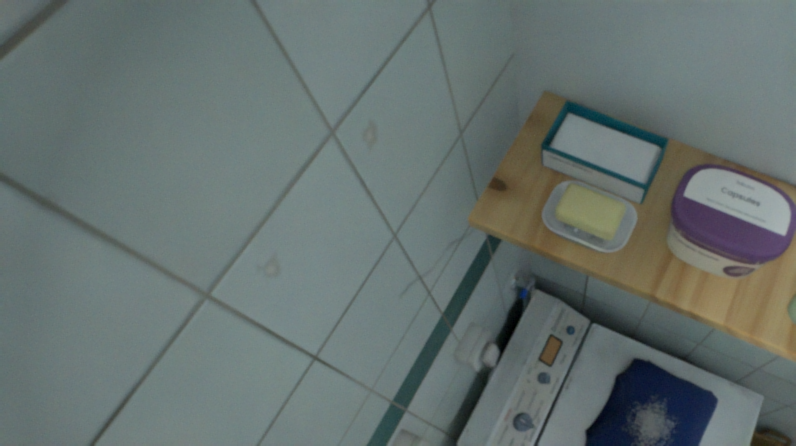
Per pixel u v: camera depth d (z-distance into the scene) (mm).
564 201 514
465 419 1134
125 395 284
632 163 554
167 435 326
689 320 1023
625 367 1103
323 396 494
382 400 638
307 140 335
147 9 217
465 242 685
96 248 237
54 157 207
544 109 605
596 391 1082
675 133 591
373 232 458
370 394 596
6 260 206
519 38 562
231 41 258
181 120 250
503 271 927
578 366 1099
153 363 293
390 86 395
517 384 1028
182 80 243
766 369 1082
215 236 298
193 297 301
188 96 249
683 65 505
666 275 537
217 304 320
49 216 214
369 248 463
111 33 208
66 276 230
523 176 571
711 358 1158
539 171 574
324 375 479
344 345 492
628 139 564
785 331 522
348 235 423
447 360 827
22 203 203
